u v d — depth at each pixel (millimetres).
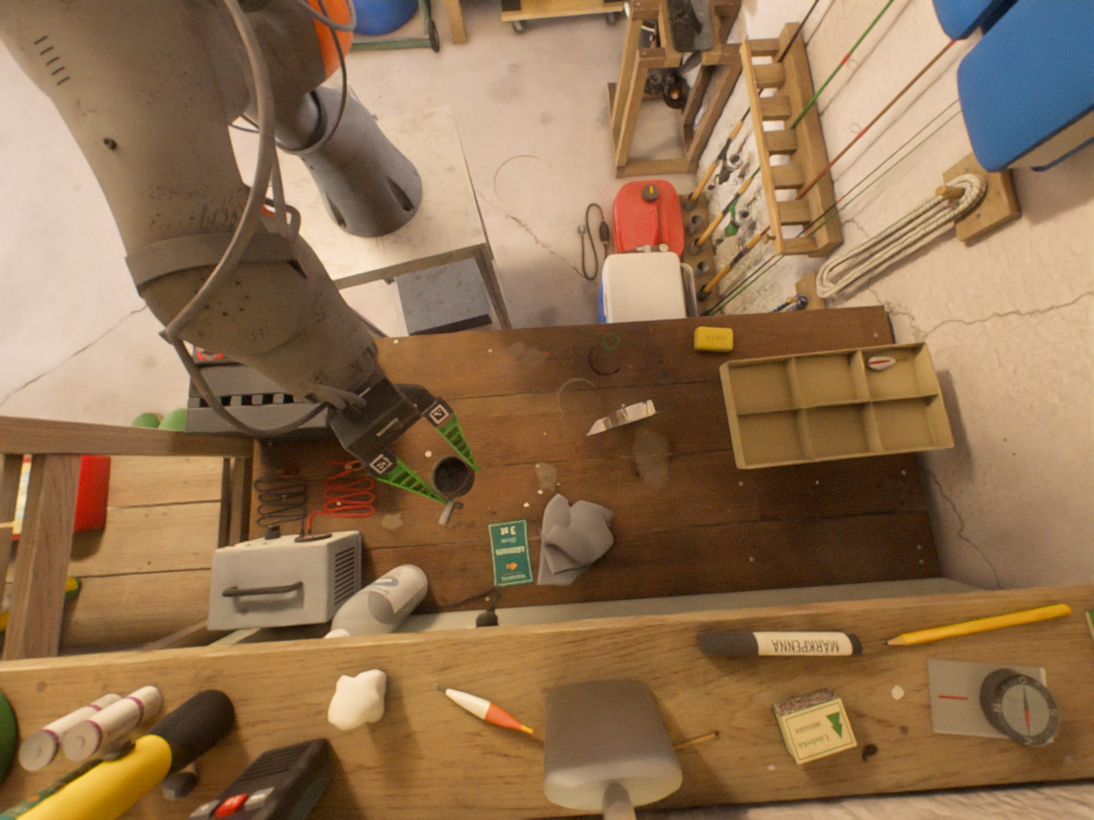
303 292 311
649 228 1626
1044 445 609
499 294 1189
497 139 1885
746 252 1313
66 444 512
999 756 324
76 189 1851
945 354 751
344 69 595
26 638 466
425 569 767
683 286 1762
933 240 758
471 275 1505
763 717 330
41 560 484
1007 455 659
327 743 323
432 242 912
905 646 338
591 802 233
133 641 739
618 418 728
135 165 242
